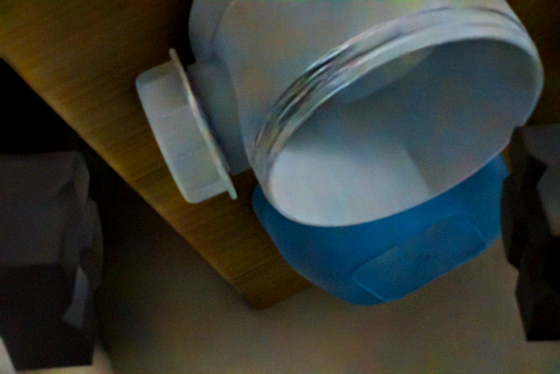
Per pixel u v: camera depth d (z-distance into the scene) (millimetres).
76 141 576
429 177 329
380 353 475
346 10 261
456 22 258
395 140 337
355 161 335
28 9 276
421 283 425
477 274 477
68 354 106
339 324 487
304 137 335
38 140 577
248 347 495
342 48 258
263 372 488
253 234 432
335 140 338
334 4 263
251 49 277
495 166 388
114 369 511
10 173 103
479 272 477
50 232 97
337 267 384
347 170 332
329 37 260
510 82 309
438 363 465
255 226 426
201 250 428
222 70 291
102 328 522
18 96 581
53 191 101
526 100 303
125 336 517
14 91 578
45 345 104
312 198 319
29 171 103
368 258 383
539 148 102
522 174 105
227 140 289
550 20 377
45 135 584
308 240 380
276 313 498
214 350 500
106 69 308
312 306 494
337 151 336
